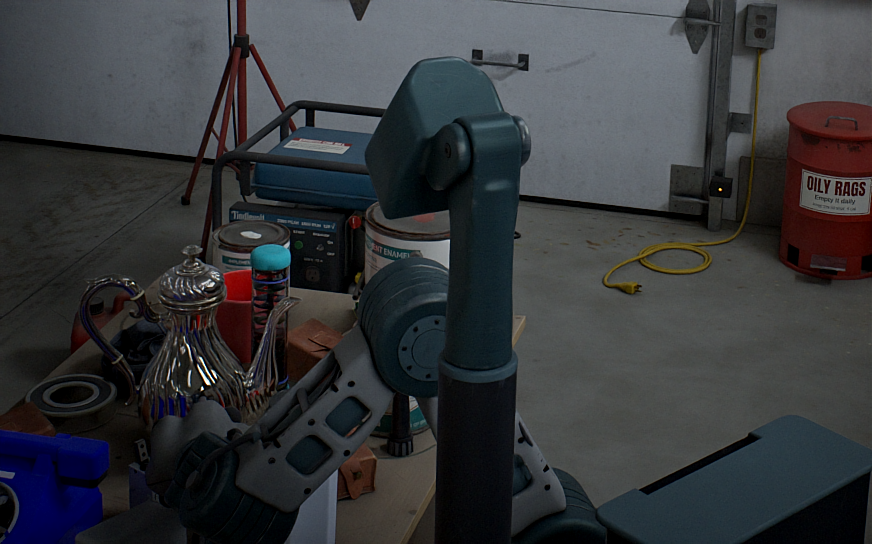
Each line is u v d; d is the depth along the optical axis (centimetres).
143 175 498.4
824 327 416.3
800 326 416.2
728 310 423.5
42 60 512.6
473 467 107.5
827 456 119.5
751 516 111.1
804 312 424.6
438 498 109.5
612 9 473.0
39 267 428.9
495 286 105.2
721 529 109.4
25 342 386.9
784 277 446.2
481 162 102.8
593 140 483.2
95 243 446.0
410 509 187.5
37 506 168.6
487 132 103.1
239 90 449.5
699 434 359.6
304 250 382.4
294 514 140.4
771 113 477.3
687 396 376.6
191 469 145.4
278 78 498.3
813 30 469.3
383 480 193.3
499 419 107.3
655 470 343.8
